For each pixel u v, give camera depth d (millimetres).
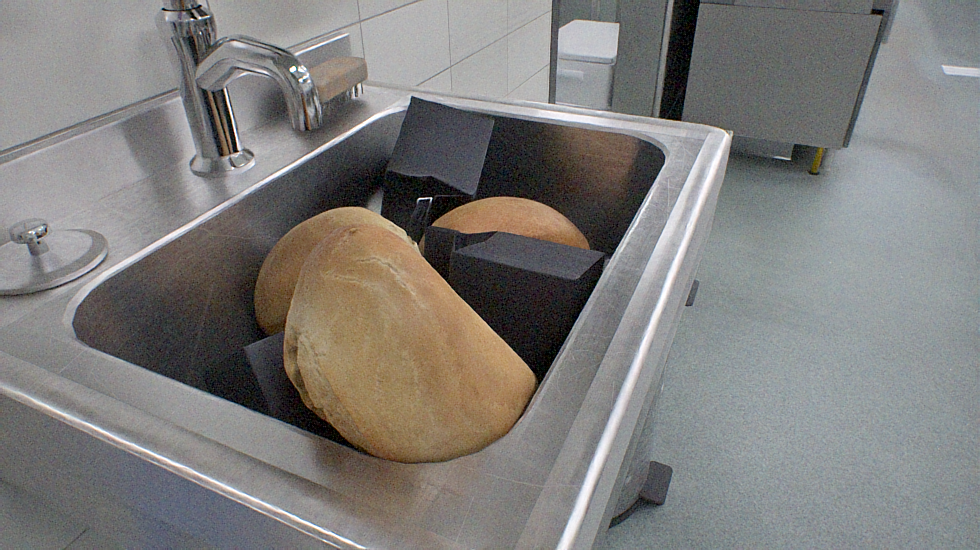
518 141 587
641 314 324
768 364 1546
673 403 1442
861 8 2085
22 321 330
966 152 2588
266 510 233
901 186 2340
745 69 2326
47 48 407
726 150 511
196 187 460
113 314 373
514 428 265
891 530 1167
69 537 501
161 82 486
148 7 463
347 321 231
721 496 1234
